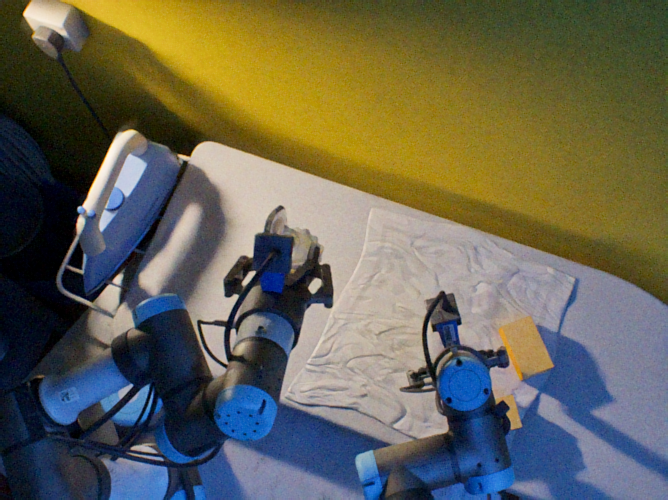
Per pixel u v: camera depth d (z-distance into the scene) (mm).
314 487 1358
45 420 997
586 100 1020
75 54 1454
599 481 1259
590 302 1345
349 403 1312
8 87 1731
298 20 1093
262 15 1114
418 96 1158
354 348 1340
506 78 1040
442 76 1090
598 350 1320
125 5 1228
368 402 1312
